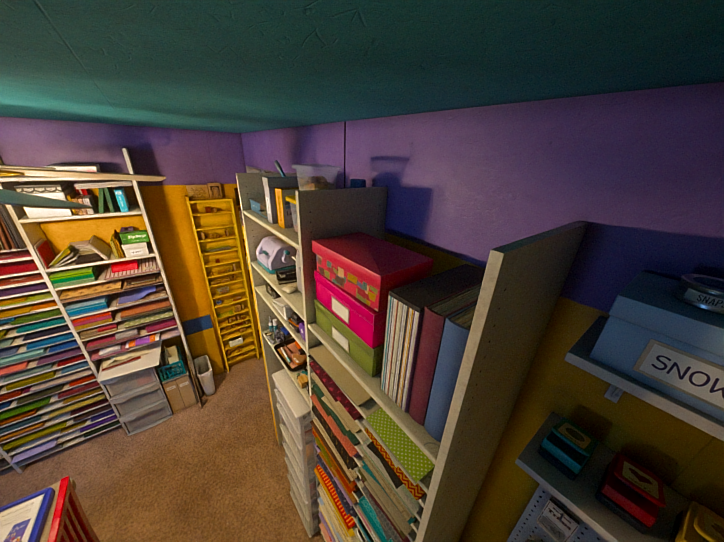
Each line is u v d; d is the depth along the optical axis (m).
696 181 0.422
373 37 0.298
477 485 0.889
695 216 0.431
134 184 1.720
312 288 0.937
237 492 1.856
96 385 1.981
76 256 1.707
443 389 0.538
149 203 2.025
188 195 2.120
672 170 0.439
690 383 0.349
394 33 0.285
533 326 0.569
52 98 0.803
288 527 1.694
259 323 1.653
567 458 0.538
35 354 1.710
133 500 1.784
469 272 0.709
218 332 2.634
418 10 0.238
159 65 0.434
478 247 0.752
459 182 0.752
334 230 0.906
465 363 0.429
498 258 0.345
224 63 0.411
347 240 0.850
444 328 0.504
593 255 0.550
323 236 0.888
